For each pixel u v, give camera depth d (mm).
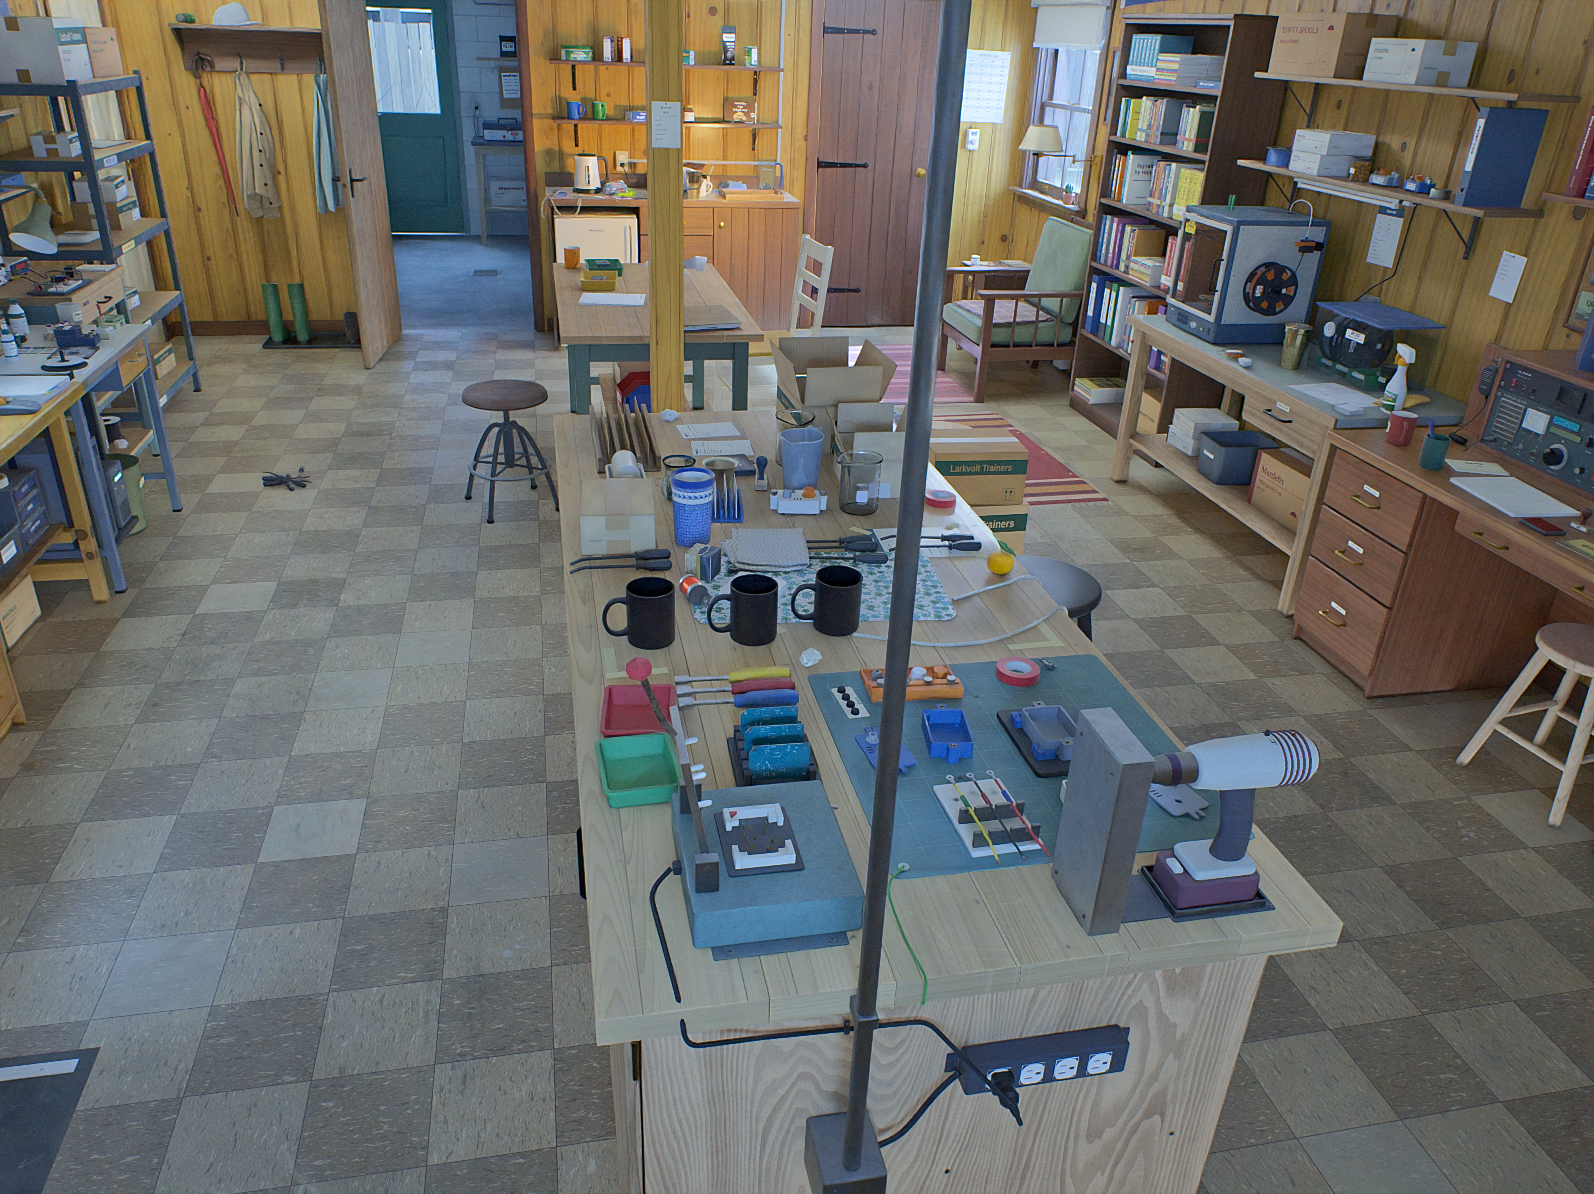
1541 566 2958
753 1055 1356
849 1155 1347
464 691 3488
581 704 1770
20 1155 2027
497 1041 2306
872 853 1149
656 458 2677
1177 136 5229
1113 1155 1593
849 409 2704
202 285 6947
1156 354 5493
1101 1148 1580
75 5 5788
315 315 7157
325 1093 2177
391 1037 2303
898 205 7604
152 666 3545
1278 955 2612
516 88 10156
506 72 10084
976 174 7614
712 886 1314
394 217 10433
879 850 1143
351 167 6142
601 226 6748
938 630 2035
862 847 1488
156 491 4805
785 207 6914
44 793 2959
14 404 3300
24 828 2832
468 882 2724
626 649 1929
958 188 7632
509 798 3022
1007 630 2046
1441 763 3346
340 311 7177
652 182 4110
